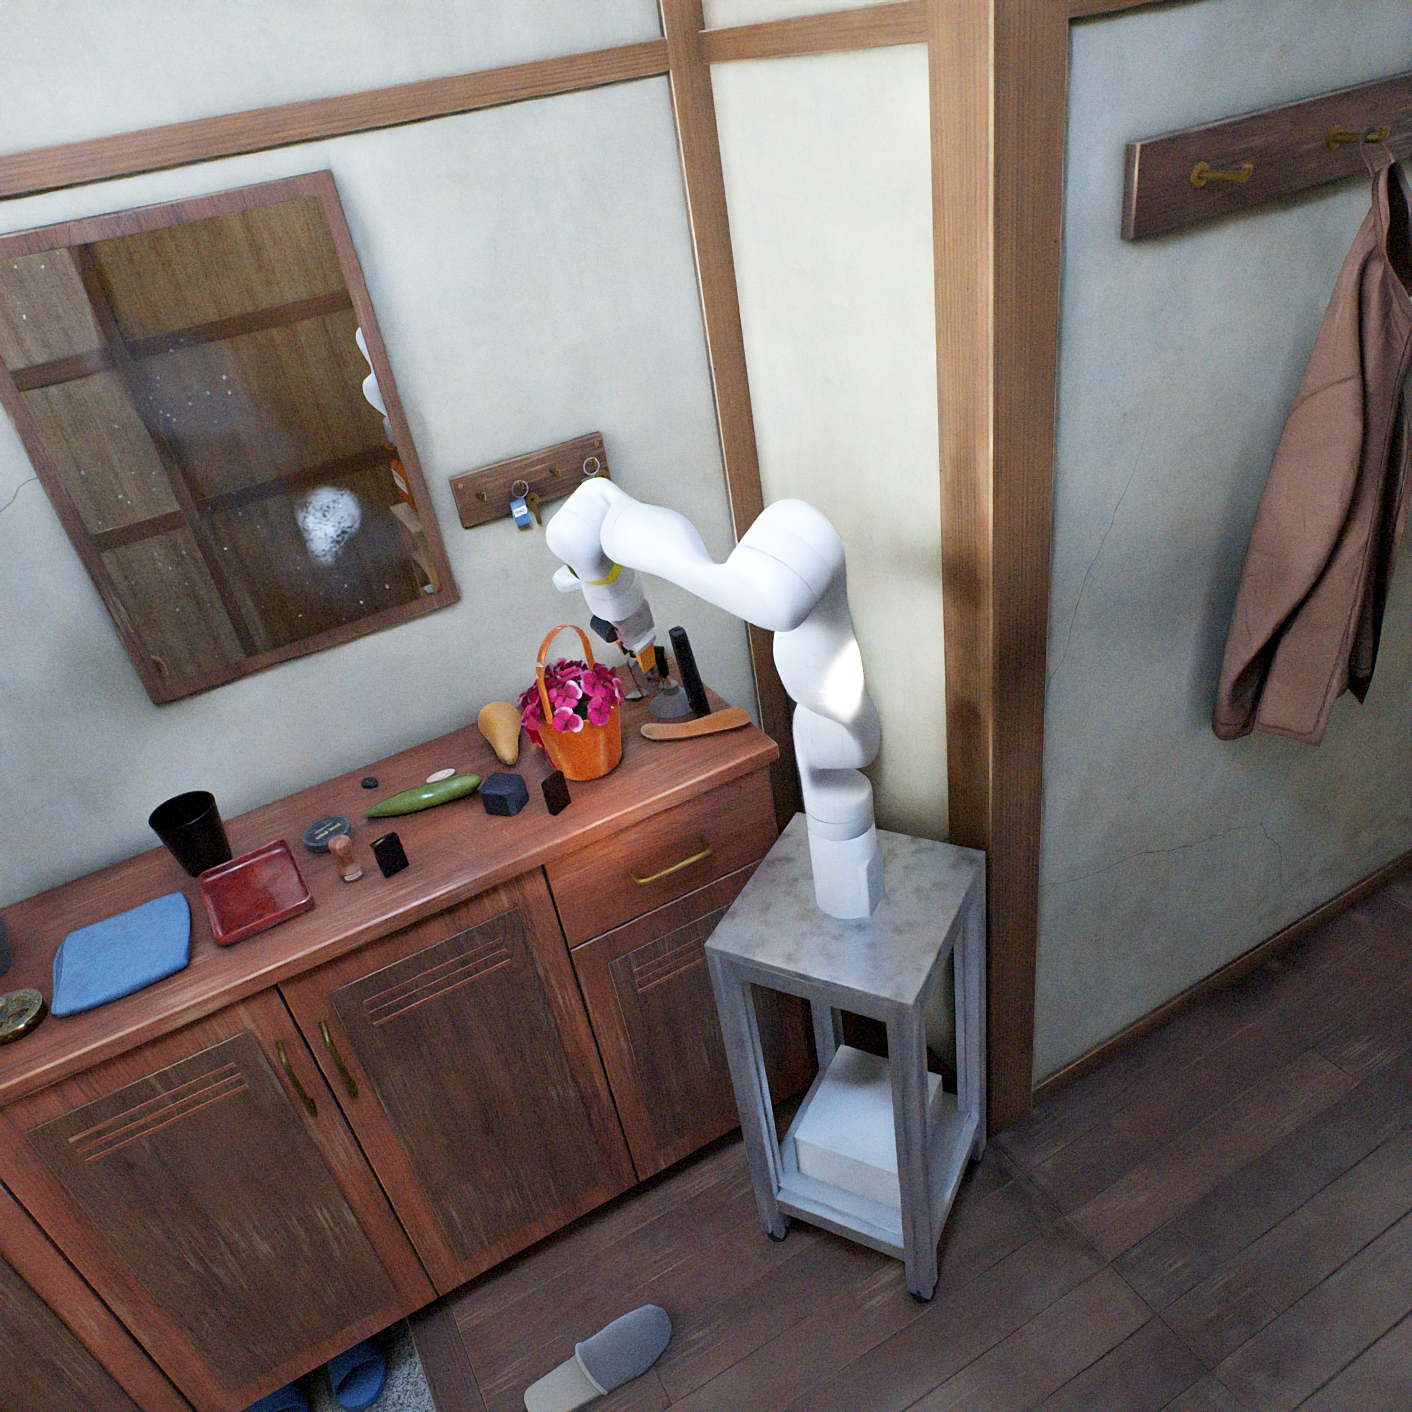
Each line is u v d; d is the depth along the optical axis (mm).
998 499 1320
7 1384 1463
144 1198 1440
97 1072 1330
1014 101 1094
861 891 1488
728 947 1502
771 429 1751
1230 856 2010
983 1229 1868
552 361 1601
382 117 1352
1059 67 1102
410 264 1452
